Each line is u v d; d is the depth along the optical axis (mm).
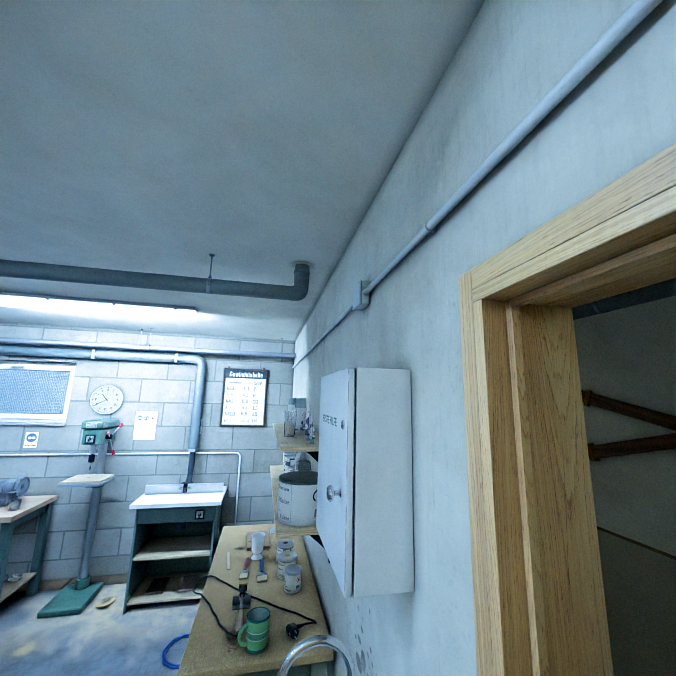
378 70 678
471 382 505
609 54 335
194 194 1113
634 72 310
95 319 3051
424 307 700
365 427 696
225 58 662
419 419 690
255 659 1155
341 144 878
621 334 1874
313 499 1330
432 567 602
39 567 2960
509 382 481
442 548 574
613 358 1908
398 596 733
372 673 854
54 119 821
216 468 3492
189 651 1183
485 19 551
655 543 1650
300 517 1306
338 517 712
